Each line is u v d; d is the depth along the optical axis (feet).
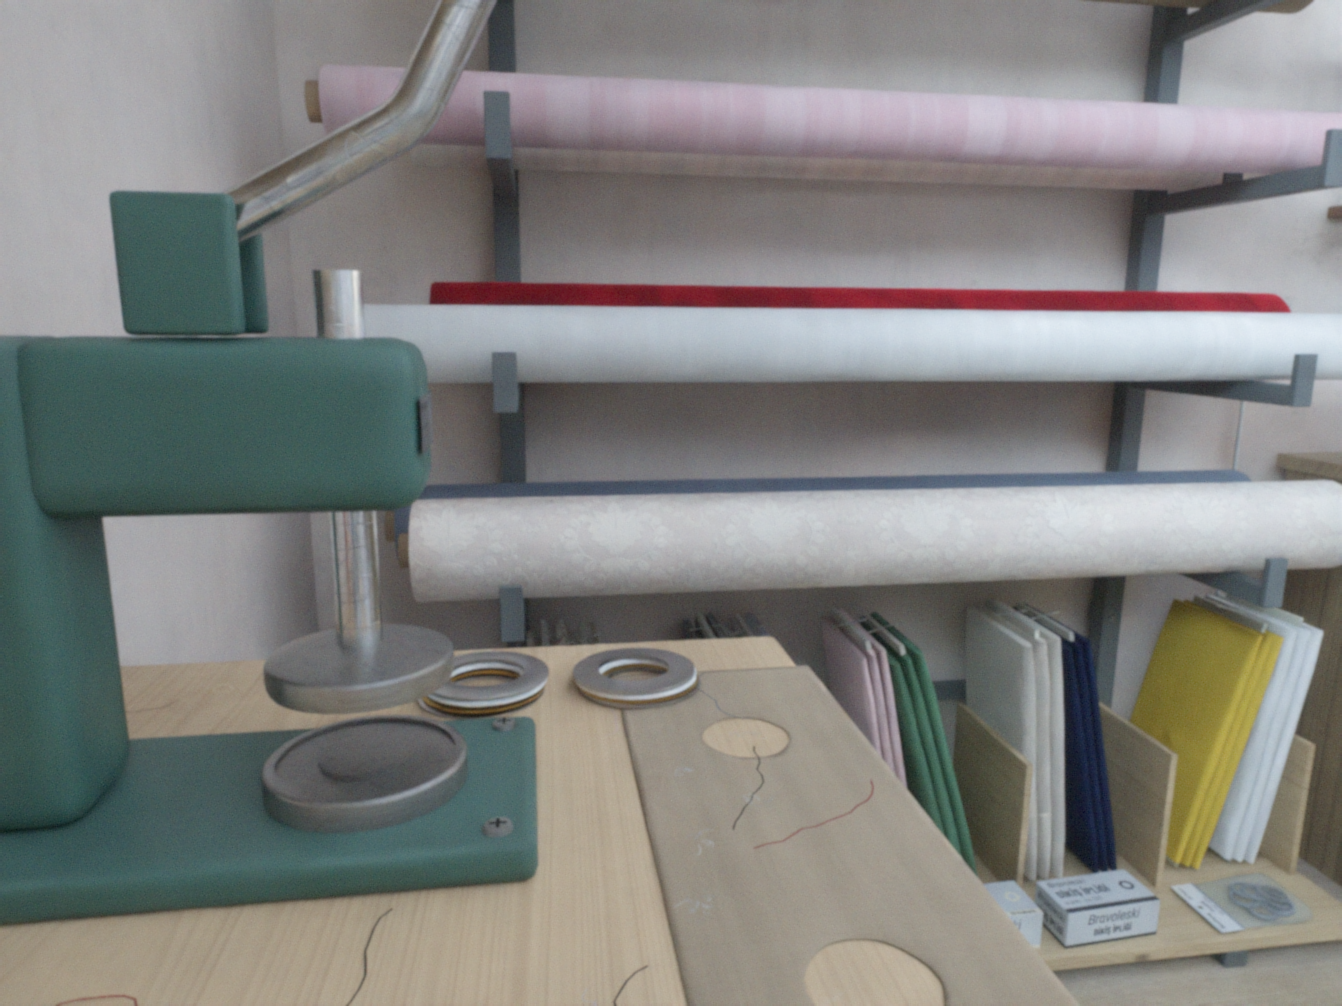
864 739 1.530
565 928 1.056
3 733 1.103
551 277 5.040
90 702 1.174
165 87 3.180
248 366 1.072
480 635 5.381
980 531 4.331
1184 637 5.603
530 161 4.395
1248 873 5.365
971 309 4.767
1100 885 4.900
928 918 1.074
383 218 4.849
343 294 1.126
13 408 1.040
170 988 0.957
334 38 4.646
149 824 1.166
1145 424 5.769
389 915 1.076
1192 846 5.319
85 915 1.059
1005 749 5.149
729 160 4.498
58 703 1.115
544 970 0.988
